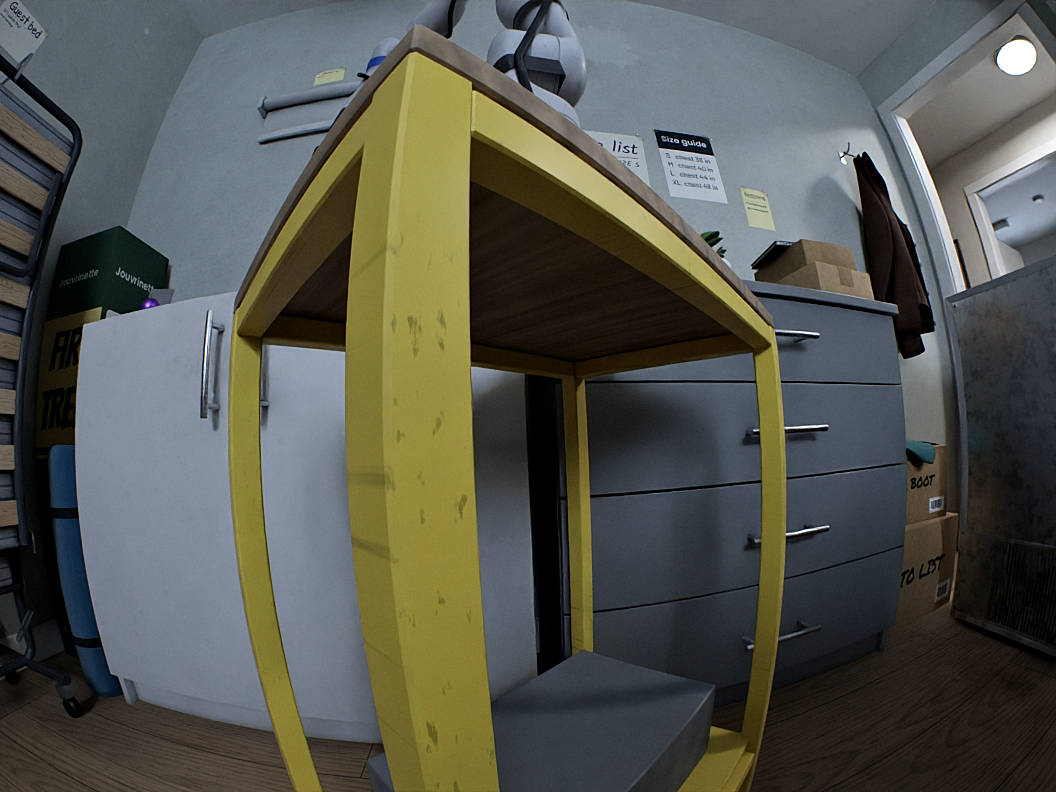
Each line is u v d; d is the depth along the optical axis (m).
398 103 0.088
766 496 0.399
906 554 0.748
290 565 0.551
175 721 0.514
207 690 0.520
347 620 0.556
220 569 0.538
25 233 0.362
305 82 0.981
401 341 0.086
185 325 0.546
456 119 0.099
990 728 0.312
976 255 1.578
